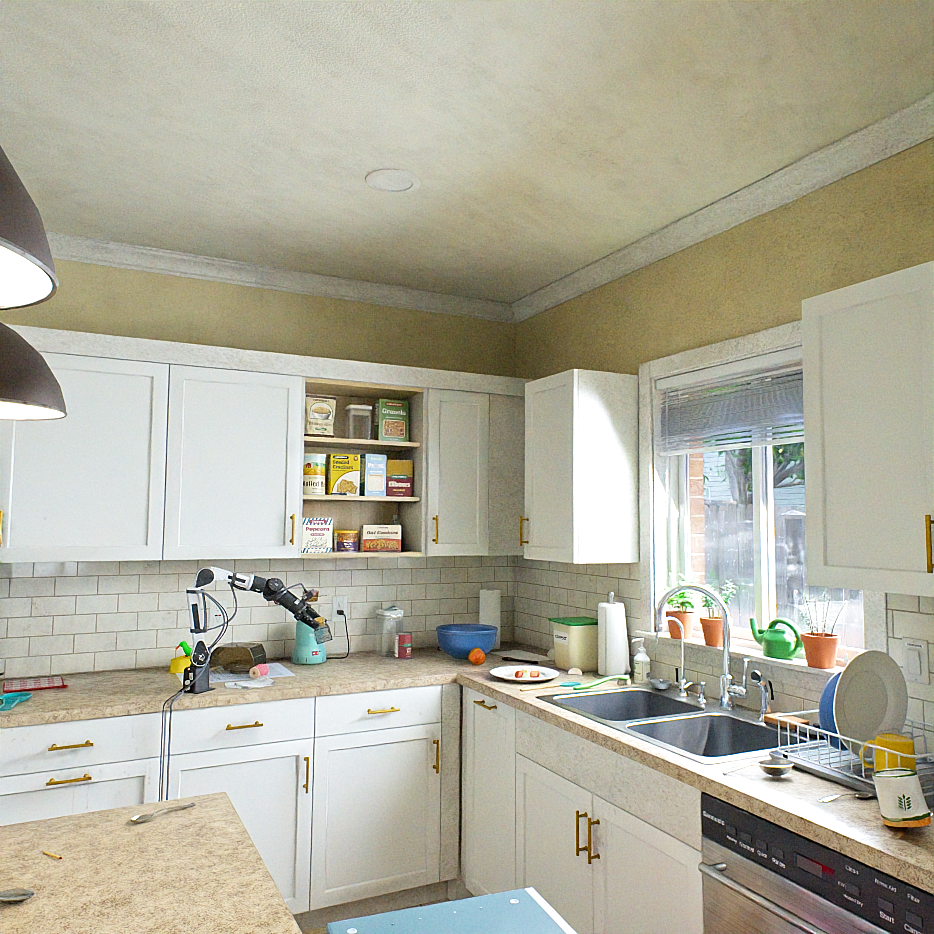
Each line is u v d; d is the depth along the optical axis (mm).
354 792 2967
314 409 3419
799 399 2521
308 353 3625
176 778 2686
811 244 2474
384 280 3689
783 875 1711
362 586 3668
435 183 2627
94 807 2580
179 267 3373
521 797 2699
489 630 3617
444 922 1674
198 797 1746
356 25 1802
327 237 3138
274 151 2415
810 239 2478
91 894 1303
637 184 2625
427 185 2644
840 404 1989
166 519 3004
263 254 3348
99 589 3175
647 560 3089
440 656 3551
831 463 2006
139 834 1544
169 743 2649
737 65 1949
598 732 2309
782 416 2584
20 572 3058
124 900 1282
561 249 3250
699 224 2877
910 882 1455
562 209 2836
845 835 1577
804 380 2080
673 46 1873
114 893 1306
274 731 2840
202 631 2818
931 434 1770
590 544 3039
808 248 2483
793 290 2528
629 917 2181
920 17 1773
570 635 3206
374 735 3006
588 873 2342
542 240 3148
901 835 1572
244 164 2506
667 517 3113
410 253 3314
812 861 1645
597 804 2314
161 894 1301
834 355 2011
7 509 2775
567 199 2748
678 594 2944
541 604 3789
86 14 1783
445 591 3856
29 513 2810
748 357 2693
